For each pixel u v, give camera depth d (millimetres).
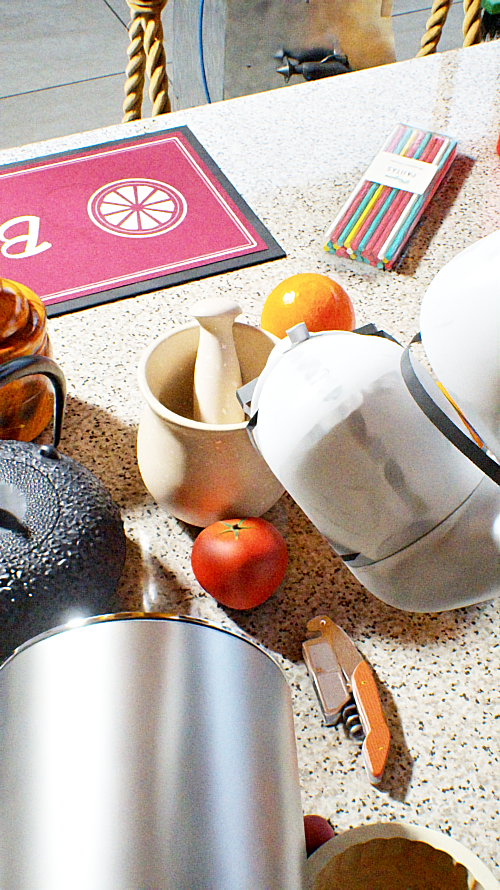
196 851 616
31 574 836
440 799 826
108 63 3168
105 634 694
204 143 1307
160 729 655
